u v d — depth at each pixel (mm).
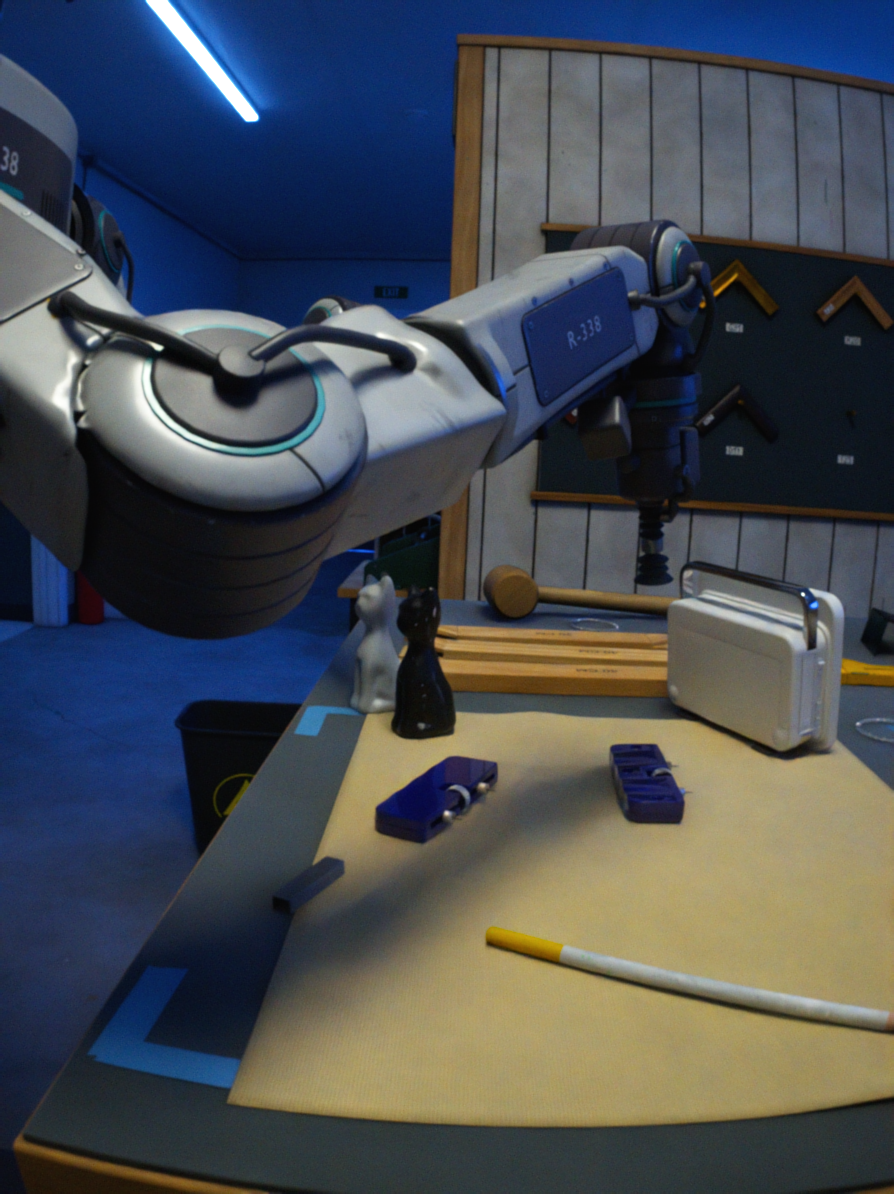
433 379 337
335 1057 313
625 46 1904
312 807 558
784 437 2017
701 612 725
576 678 823
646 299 454
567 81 1939
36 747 3003
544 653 906
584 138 1959
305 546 291
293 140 4581
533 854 498
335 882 458
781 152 1929
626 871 478
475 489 2099
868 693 841
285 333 283
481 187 1994
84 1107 269
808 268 1953
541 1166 258
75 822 2447
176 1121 270
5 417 274
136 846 2341
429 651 693
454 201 1997
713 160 1945
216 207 6143
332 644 4769
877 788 591
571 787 602
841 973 364
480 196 1999
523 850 504
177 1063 302
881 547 2054
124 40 3100
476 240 2008
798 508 2035
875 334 1963
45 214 588
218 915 418
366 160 4974
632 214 1980
